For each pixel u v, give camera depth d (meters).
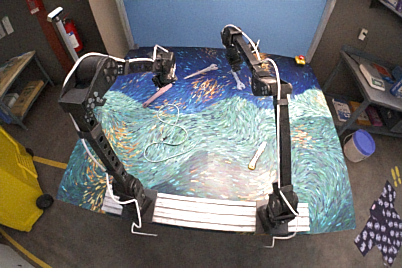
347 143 1.694
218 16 1.130
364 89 1.160
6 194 0.891
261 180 0.795
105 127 0.948
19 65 1.551
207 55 1.301
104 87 0.334
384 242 1.134
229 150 0.877
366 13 1.062
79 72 0.315
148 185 0.780
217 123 0.962
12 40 1.489
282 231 0.630
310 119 0.985
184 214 0.679
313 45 1.158
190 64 1.238
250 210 0.686
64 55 1.843
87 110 0.303
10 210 0.954
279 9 1.016
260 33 1.202
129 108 1.020
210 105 1.029
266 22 1.119
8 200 0.920
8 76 1.400
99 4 1.095
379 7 0.939
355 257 1.128
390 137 1.840
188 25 1.211
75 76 0.321
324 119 0.988
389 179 1.514
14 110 1.741
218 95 1.072
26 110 1.818
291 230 0.635
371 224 1.272
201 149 0.879
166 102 1.042
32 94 1.909
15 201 0.996
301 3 0.941
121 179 0.506
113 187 0.547
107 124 0.959
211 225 0.656
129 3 1.057
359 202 1.416
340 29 1.311
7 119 1.556
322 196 0.742
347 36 1.346
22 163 1.223
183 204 0.700
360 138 1.549
